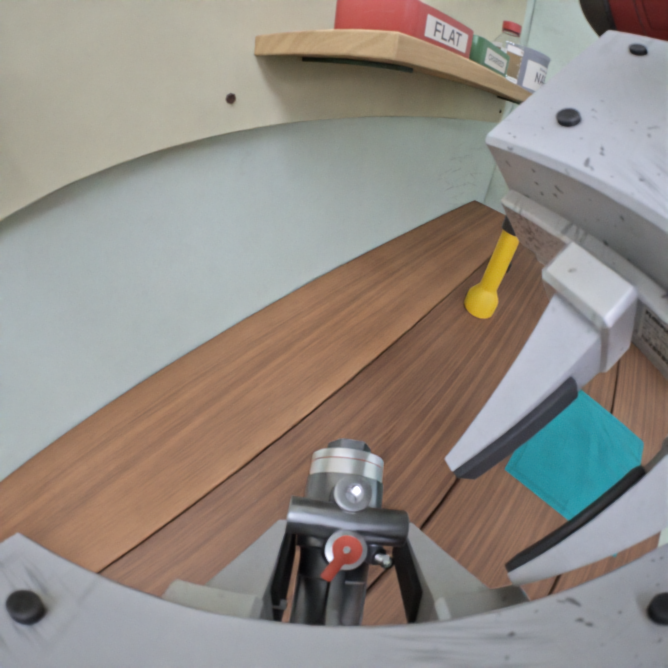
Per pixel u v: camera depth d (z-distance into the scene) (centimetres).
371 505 8.5
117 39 11.0
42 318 19.5
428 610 5.1
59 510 20.2
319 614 6.5
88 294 22.2
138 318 27.7
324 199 37.9
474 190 74.1
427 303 44.1
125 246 22.8
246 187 28.7
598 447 29.5
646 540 20.5
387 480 27.0
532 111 5.5
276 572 6.4
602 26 8.4
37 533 17.8
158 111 16.7
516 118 5.8
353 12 15.7
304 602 6.9
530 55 33.0
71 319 21.9
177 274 28.6
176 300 30.3
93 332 24.3
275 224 34.6
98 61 11.2
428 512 25.0
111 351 27.0
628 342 5.5
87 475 23.2
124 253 23.1
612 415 32.7
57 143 12.7
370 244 52.2
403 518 7.6
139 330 28.5
